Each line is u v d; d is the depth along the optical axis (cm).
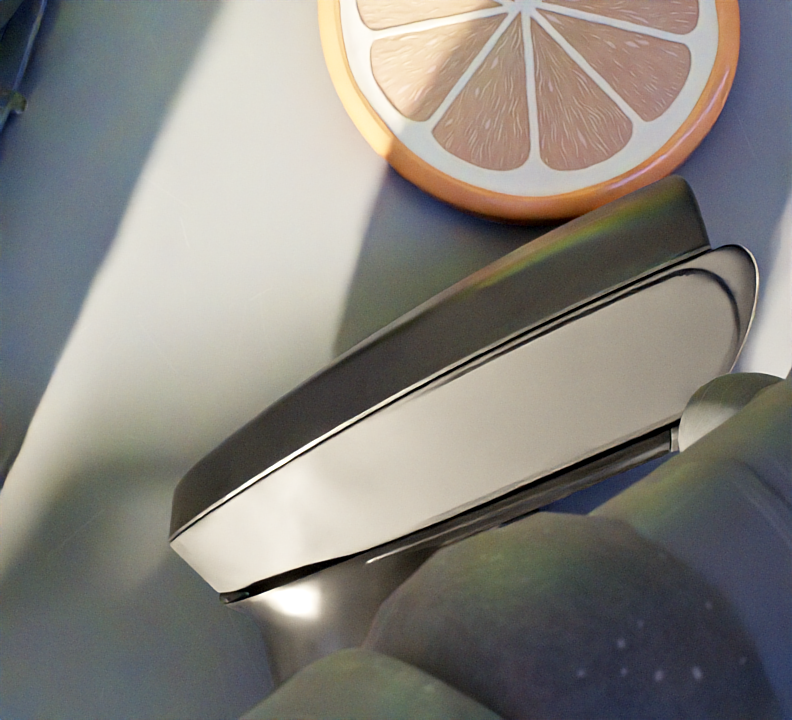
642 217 14.6
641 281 14.5
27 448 23.4
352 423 17.6
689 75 19.9
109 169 23.7
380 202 22.0
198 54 23.5
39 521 23.2
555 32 20.7
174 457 22.5
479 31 21.2
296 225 22.5
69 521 23.0
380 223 22.0
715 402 11.8
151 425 22.8
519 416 15.5
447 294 15.9
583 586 5.2
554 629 5.1
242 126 23.0
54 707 22.6
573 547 5.5
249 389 22.3
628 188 20.0
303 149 22.6
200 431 22.5
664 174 19.9
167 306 23.0
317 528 16.9
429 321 15.7
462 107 21.1
